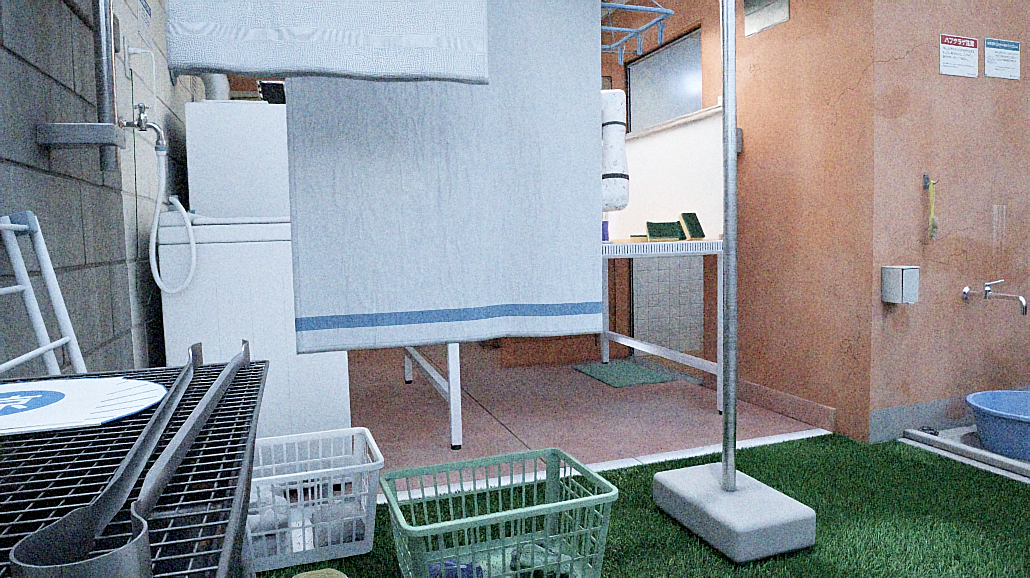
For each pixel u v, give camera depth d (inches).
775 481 86.02
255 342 80.84
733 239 69.38
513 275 62.80
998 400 99.63
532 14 60.63
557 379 148.66
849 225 99.75
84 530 9.11
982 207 102.53
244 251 79.75
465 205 59.82
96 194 63.34
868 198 96.03
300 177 55.44
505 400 131.23
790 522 65.01
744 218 123.66
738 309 126.78
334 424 84.55
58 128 48.70
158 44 96.95
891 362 98.46
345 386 84.67
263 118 102.90
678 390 135.21
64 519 8.61
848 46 97.74
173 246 77.24
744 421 112.03
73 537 8.78
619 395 132.62
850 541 67.58
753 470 89.52
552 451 70.13
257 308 80.64
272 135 103.50
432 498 65.64
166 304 77.41
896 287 94.11
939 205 99.46
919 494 79.00
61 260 52.79
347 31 46.54
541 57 61.02
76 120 58.04
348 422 85.10
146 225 84.77
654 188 138.49
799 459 93.37
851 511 74.29
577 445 102.30
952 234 100.76
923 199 98.31
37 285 47.50
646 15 153.17
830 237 103.56
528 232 62.30
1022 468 82.42
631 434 106.99
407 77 48.21
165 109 101.02
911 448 94.86
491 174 61.08
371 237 57.50
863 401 98.73
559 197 62.41
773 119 114.54
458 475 90.85
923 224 98.64
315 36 45.32
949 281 101.23
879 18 93.38
